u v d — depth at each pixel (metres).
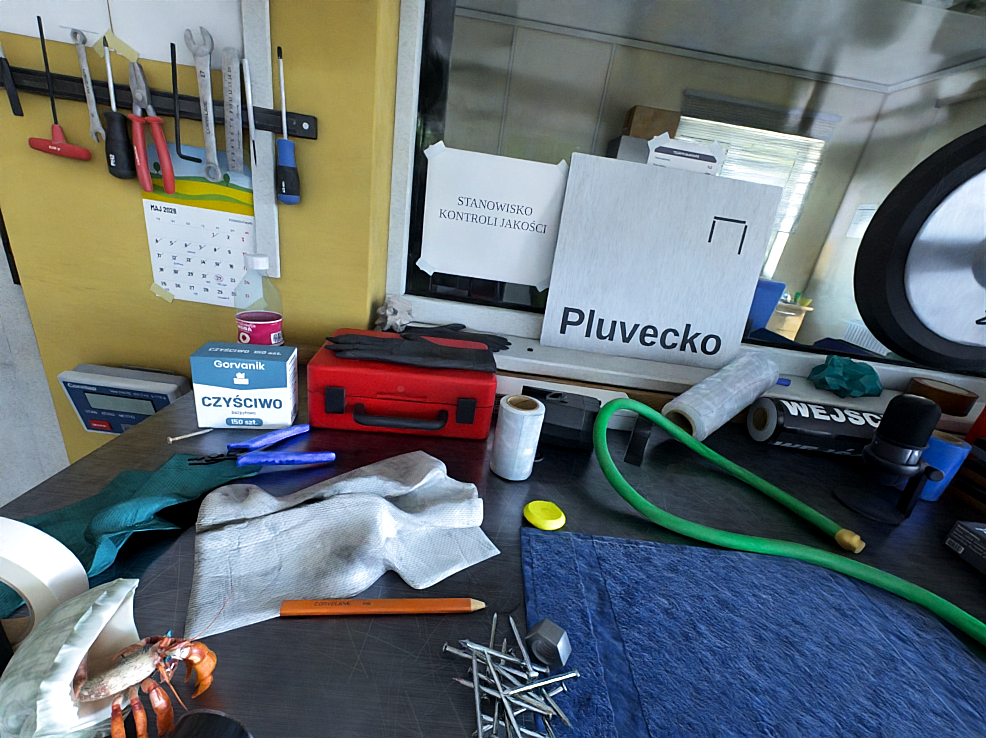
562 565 0.433
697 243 0.896
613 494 0.569
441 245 0.923
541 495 0.544
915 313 0.400
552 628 0.332
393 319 0.813
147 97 0.659
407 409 0.612
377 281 0.847
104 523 0.377
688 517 0.546
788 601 0.434
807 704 0.337
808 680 0.356
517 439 0.537
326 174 0.722
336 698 0.296
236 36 0.650
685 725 0.309
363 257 0.773
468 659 0.327
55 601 0.269
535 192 0.883
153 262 0.776
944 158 0.364
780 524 0.561
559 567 0.430
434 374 0.605
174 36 0.649
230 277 0.786
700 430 0.690
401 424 0.572
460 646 0.344
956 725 0.339
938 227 0.373
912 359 0.427
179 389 0.802
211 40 0.634
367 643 0.335
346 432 0.614
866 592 0.462
